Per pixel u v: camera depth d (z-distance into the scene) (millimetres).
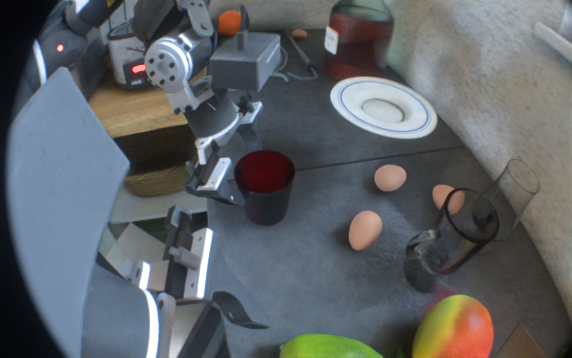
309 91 672
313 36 965
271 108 608
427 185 491
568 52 250
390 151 545
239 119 327
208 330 1037
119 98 615
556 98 327
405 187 483
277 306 325
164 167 1016
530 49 353
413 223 431
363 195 462
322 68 770
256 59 219
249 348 281
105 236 822
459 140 602
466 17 486
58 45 228
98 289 80
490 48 452
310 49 867
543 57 329
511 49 399
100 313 73
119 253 749
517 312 316
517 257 389
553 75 319
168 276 136
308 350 227
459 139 605
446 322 235
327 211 434
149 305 101
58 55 234
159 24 241
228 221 404
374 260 382
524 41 360
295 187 461
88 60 557
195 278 136
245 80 234
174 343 595
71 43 247
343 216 430
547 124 361
